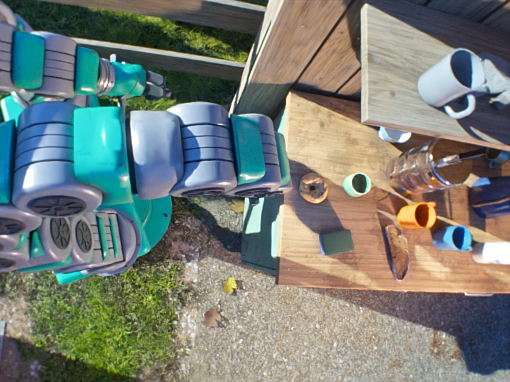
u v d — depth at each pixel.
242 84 1.282
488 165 1.181
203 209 1.815
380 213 1.064
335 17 0.742
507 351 2.057
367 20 0.634
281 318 1.809
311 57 0.942
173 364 1.669
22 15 1.761
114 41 1.811
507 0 0.629
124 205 0.913
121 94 0.560
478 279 1.103
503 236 1.150
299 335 1.814
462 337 2.007
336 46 0.852
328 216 1.028
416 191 0.998
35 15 1.765
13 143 0.294
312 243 1.006
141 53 1.448
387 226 1.044
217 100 1.886
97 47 1.415
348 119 1.091
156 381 1.639
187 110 0.329
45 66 0.438
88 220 0.641
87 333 1.611
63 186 0.278
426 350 1.947
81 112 0.304
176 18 1.198
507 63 0.682
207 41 1.955
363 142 1.090
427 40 0.656
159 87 0.610
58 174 0.279
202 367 1.694
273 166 0.390
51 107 0.300
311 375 1.794
